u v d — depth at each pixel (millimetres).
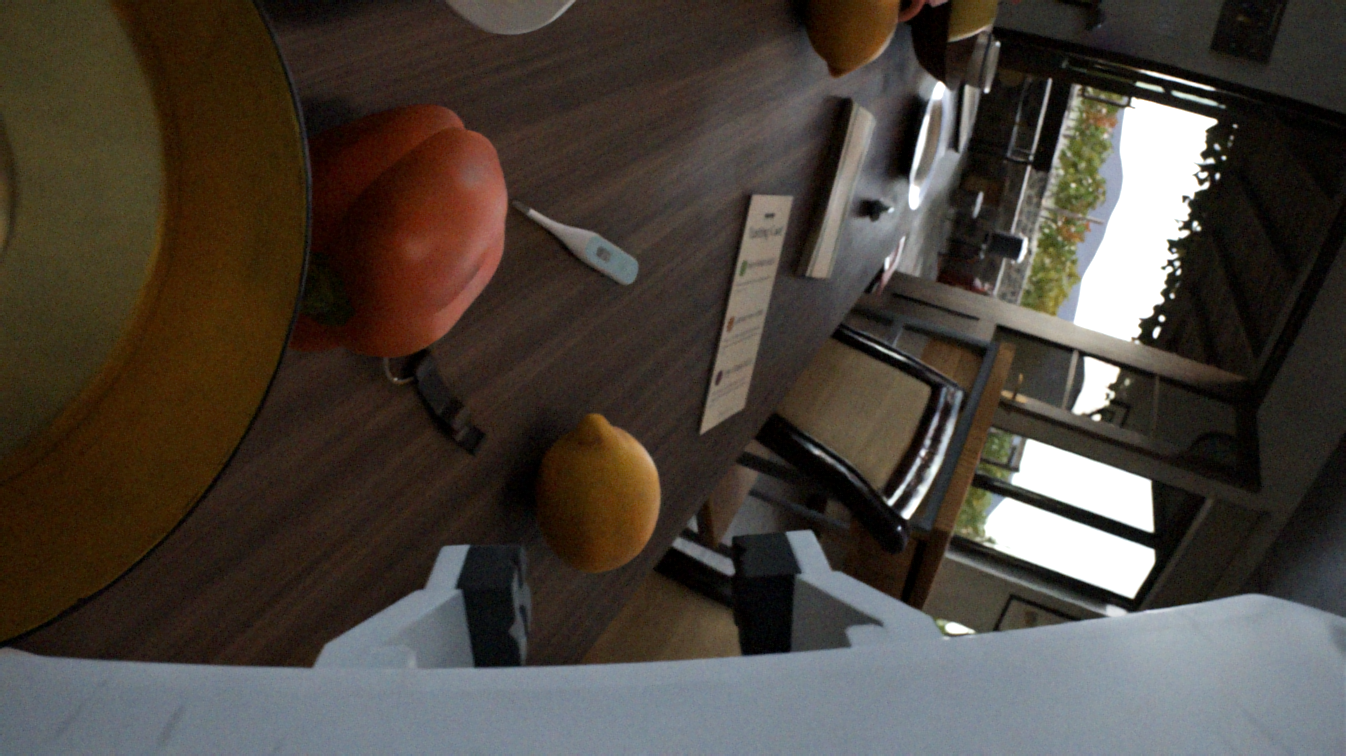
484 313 364
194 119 176
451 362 354
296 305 168
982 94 6920
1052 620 5062
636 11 390
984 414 1508
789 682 87
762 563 130
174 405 178
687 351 598
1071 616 4963
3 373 169
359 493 324
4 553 145
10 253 167
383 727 79
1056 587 5021
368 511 332
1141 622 94
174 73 170
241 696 82
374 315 217
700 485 728
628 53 397
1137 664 86
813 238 776
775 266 712
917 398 1407
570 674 89
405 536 361
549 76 347
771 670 89
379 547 346
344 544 324
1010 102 6838
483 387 382
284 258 170
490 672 90
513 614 124
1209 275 6568
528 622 139
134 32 165
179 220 190
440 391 348
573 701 84
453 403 355
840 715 81
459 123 251
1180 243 6599
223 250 183
